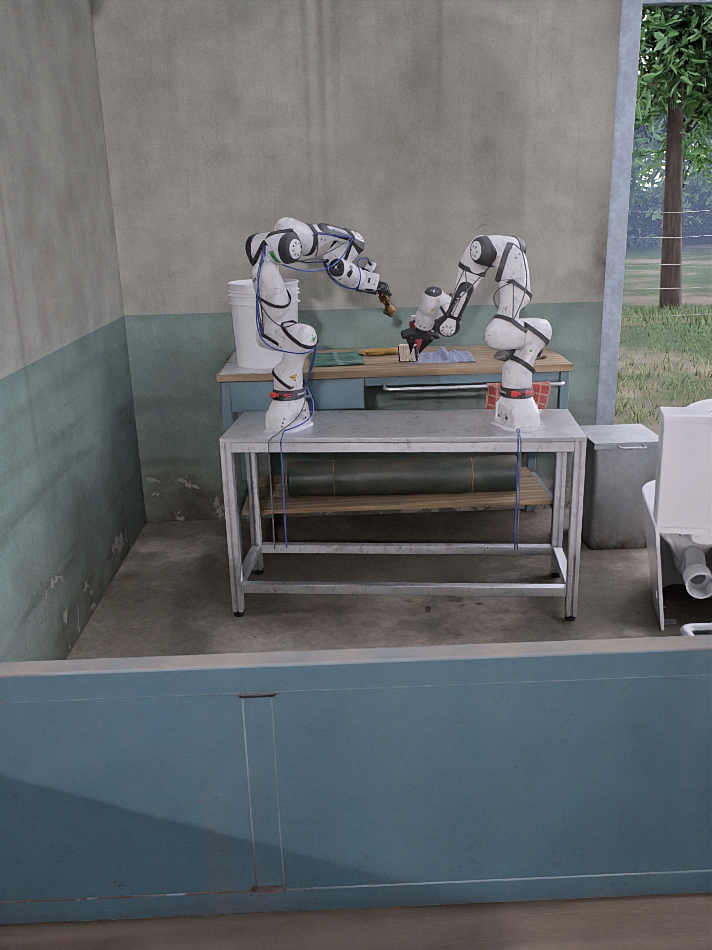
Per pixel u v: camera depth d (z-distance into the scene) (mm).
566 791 980
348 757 957
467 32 3726
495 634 3129
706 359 8355
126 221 3917
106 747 942
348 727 945
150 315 4050
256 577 3670
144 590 3572
